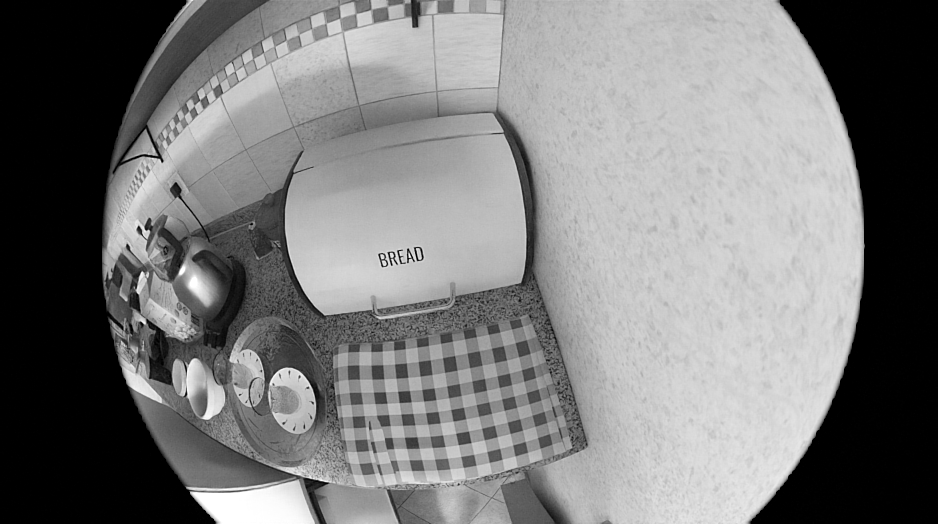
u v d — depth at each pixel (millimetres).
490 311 361
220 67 137
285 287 356
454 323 348
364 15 217
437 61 327
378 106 368
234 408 187
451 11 253
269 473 178
